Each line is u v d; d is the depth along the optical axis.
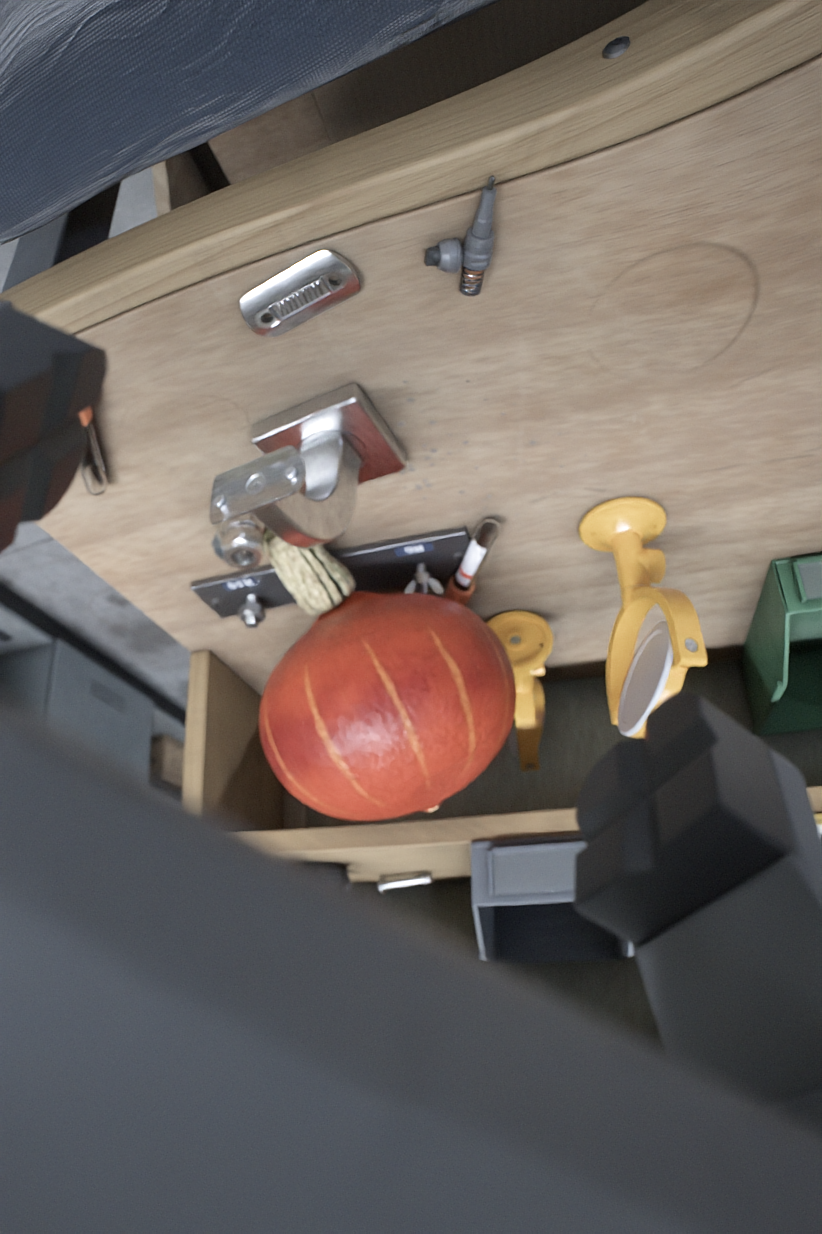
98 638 2.472
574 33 0.423
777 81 0.182
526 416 0.330
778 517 0.378
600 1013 0.549
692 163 0.202
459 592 0.459
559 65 0.198
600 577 0.465
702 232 0.224
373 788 0.396
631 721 0.373
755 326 0.258
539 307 0.266
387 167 0.218
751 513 0.378
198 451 0.372
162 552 0.467
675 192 0.211
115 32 0.215
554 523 0.413
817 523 0.378
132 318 0.285
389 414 0.338
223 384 0.324
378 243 0.245
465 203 0.225
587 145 0.200
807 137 0.194
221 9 0.203
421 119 0.218
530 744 0.546
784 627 0.415
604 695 0.617
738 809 0.050
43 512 0.066
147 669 2.712
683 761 0.059
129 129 0.234
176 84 0.220
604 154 0.202
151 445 0.367
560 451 0.352
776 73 0.180
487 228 0.226
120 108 0.228
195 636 0.583
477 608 0.520
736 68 0.179
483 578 0.480
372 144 0.225
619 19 0.192
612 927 0.063
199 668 0.601
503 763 0.642
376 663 0.376
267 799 0.686
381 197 0.225
